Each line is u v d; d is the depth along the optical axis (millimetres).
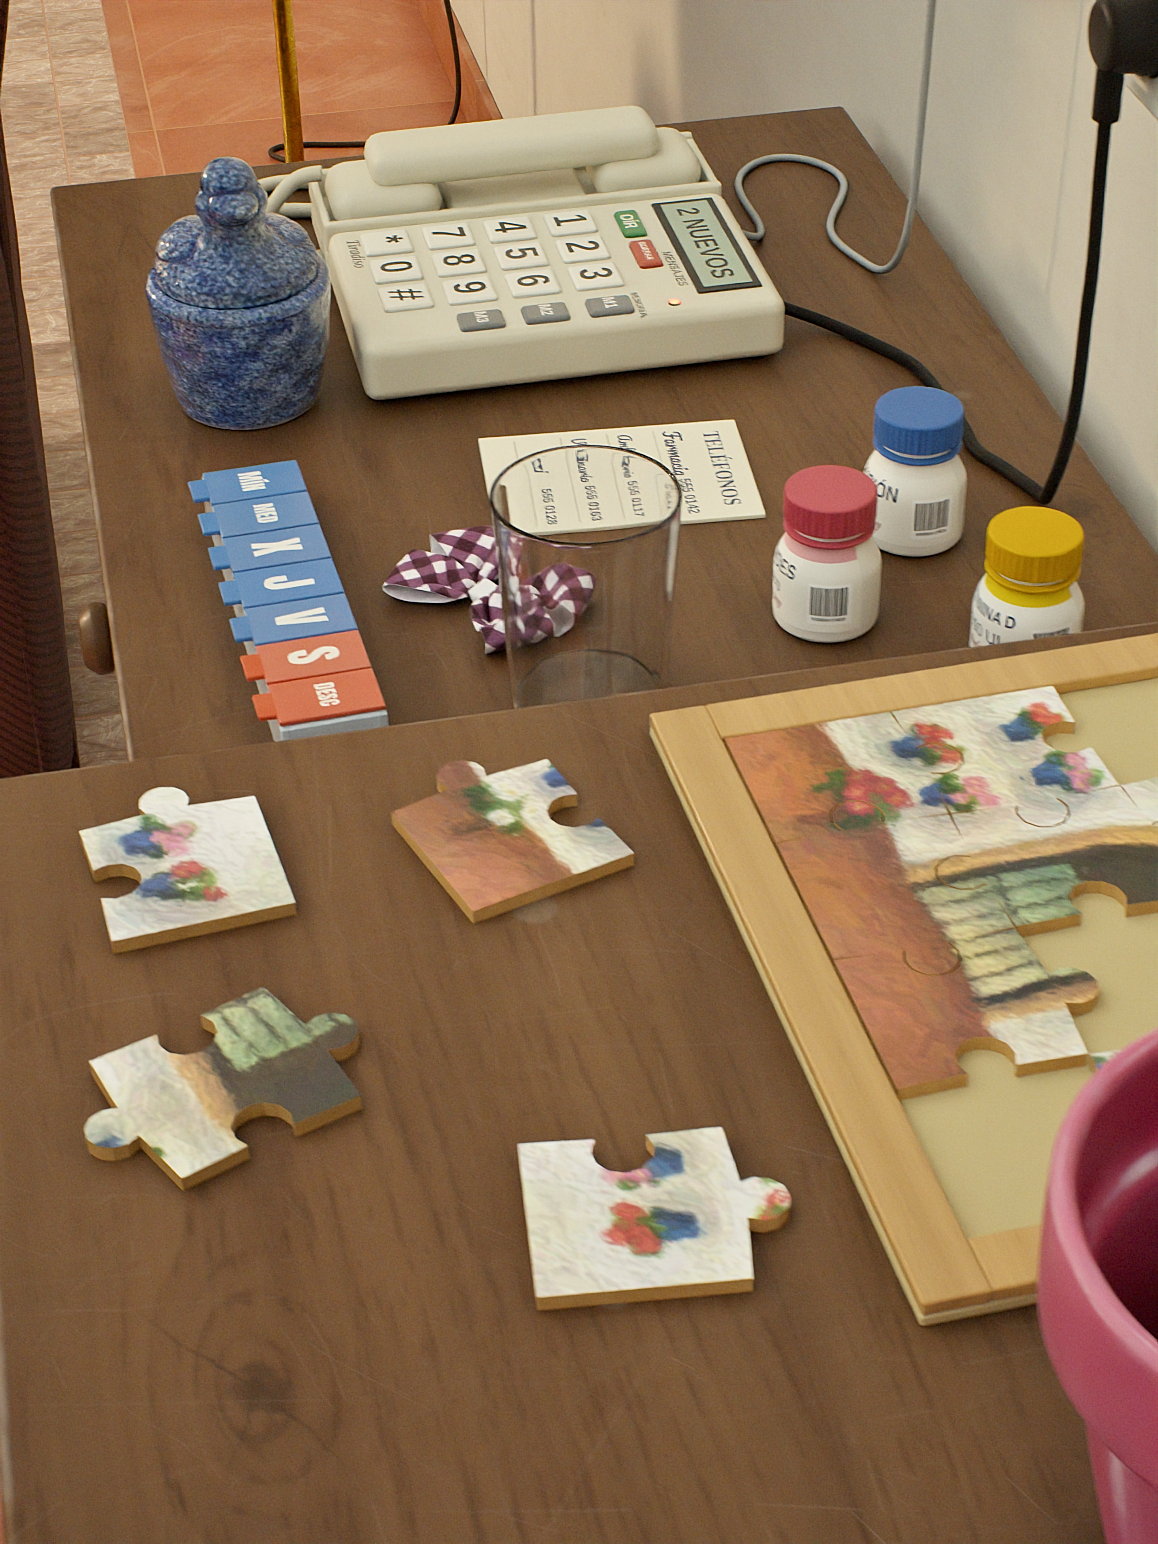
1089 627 1167
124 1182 776
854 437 1295
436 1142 787
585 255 1367
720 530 1232
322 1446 701
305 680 1099
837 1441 700
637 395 1330
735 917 861
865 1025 812
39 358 2660
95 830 895
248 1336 731
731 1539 677
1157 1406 556
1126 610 1177
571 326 1319
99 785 923
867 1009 816
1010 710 934
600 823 895
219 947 856
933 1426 704
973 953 835
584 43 2425
